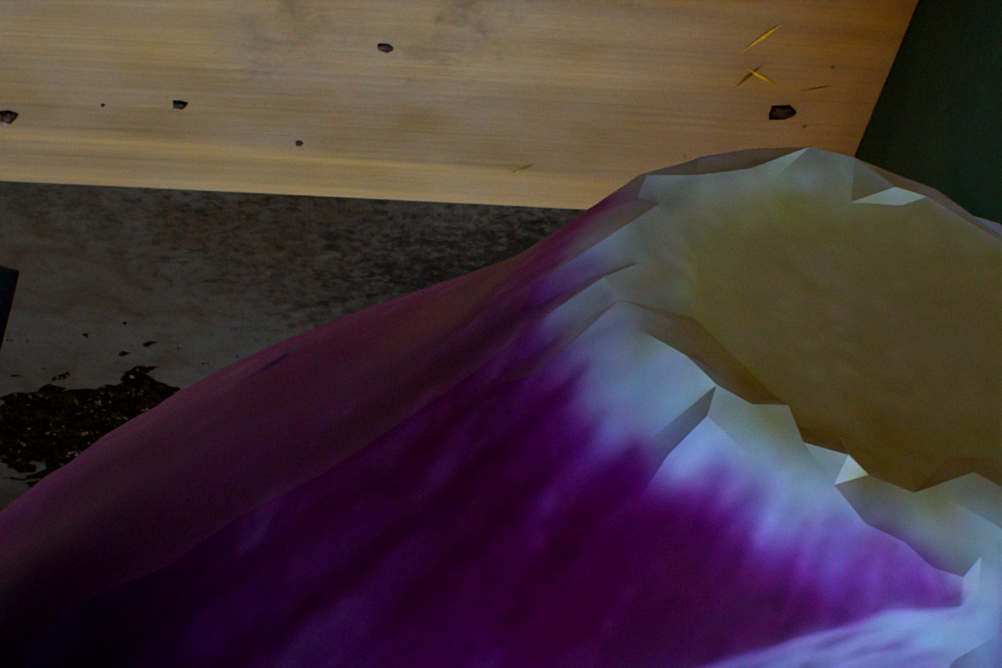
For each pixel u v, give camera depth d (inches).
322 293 92.79
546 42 19.62
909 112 19.14
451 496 3.57
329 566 3.64
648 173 3.82
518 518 3.49
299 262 90.63
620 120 20.65
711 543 3.41
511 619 3.46
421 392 3.71
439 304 3.96
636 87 20.19
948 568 3.39
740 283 3.69
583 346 3.52
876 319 3.72
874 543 3.39
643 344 3.49
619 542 3.43
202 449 4.05
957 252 3.88
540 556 3.46
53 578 4.07
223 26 19.44
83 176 21.55
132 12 19.27
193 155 21.22
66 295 93.12
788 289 3.71
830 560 3.39
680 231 3.70
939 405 3.61
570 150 21.09
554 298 3.63
